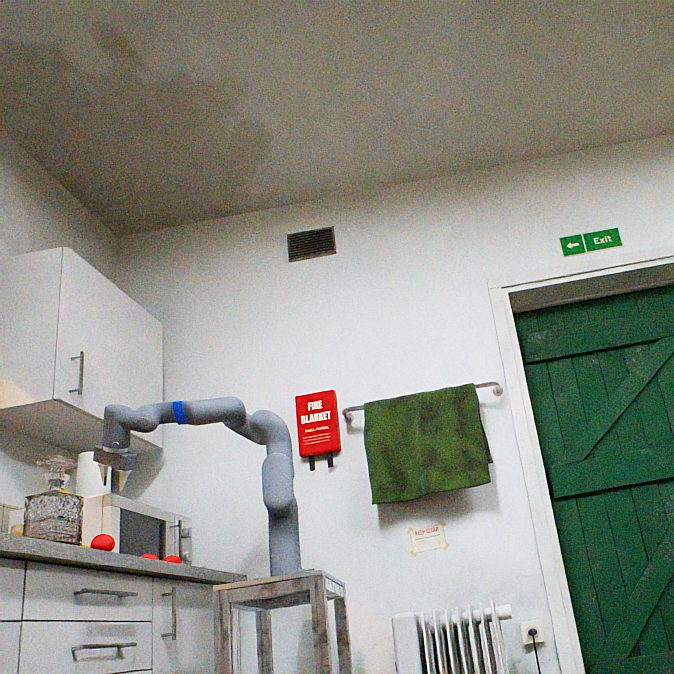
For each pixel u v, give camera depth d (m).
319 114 2.376
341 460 2.415
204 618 1.996
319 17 2.018
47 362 1.896
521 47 2.248
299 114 2.360
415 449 2.299
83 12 1.879
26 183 2.281
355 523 2.334
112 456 1.771
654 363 2.611
